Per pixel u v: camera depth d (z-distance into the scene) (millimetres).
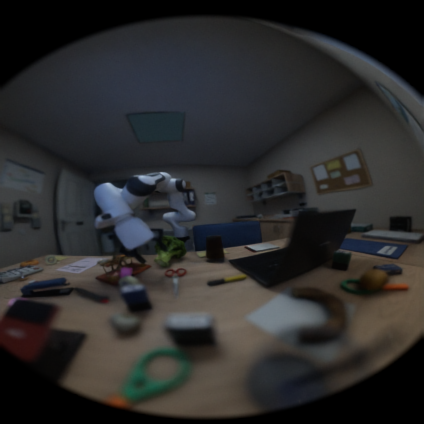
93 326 110
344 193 869
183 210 916
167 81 492
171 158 2048
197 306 204
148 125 1051
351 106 426
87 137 987
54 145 883
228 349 90
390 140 328
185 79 491
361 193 706
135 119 905
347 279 181
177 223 951
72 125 704
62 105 415
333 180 947
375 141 437
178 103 777
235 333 122
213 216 2474
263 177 2135
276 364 52
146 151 1672
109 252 2665
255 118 1025
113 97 543
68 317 112
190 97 709
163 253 465
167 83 514
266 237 1488
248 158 2204
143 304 184
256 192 1922
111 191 346
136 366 50
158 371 50
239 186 2595
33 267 256
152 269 416
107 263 311
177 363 66
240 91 633
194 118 1035
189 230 2009
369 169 582
